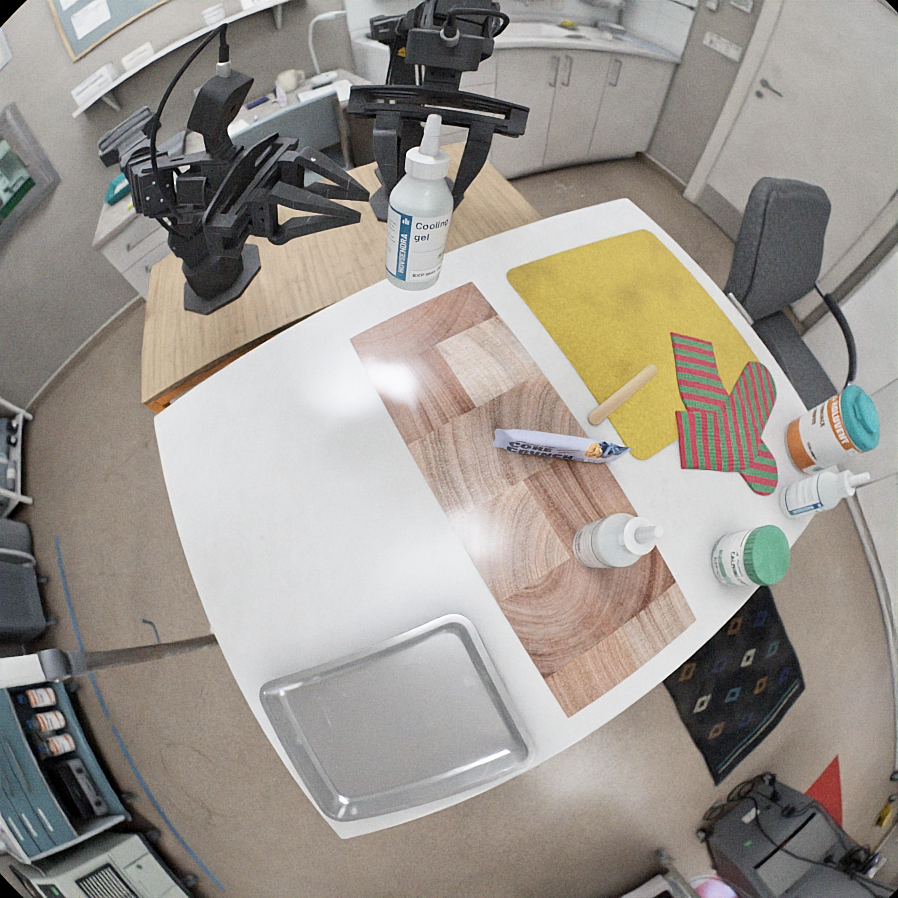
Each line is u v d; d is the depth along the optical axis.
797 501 0.397
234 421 0.485
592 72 1.153
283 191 0.224
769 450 0.458
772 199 0.507
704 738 0.946
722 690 1.006
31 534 1.183
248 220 0.244
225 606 0.408
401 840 0.868
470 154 0.248
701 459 0.456
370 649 0.372
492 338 0.515
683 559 0.421
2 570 0.792
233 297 0.658
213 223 0.206
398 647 0.394
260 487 0.456
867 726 0.783
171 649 0.551
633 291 0.543
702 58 0.967
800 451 0.427
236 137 0.770
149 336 0.653
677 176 1.760
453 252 0.570
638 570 0.419
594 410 0.478
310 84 1.033
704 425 0.466
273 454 0.470
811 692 0.943
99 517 1.228
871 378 0.859
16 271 0.788
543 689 0.380
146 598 1.132
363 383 0.498
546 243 0.577
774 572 0.327
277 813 0.881
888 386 0.784
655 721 0.998
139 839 0.592
